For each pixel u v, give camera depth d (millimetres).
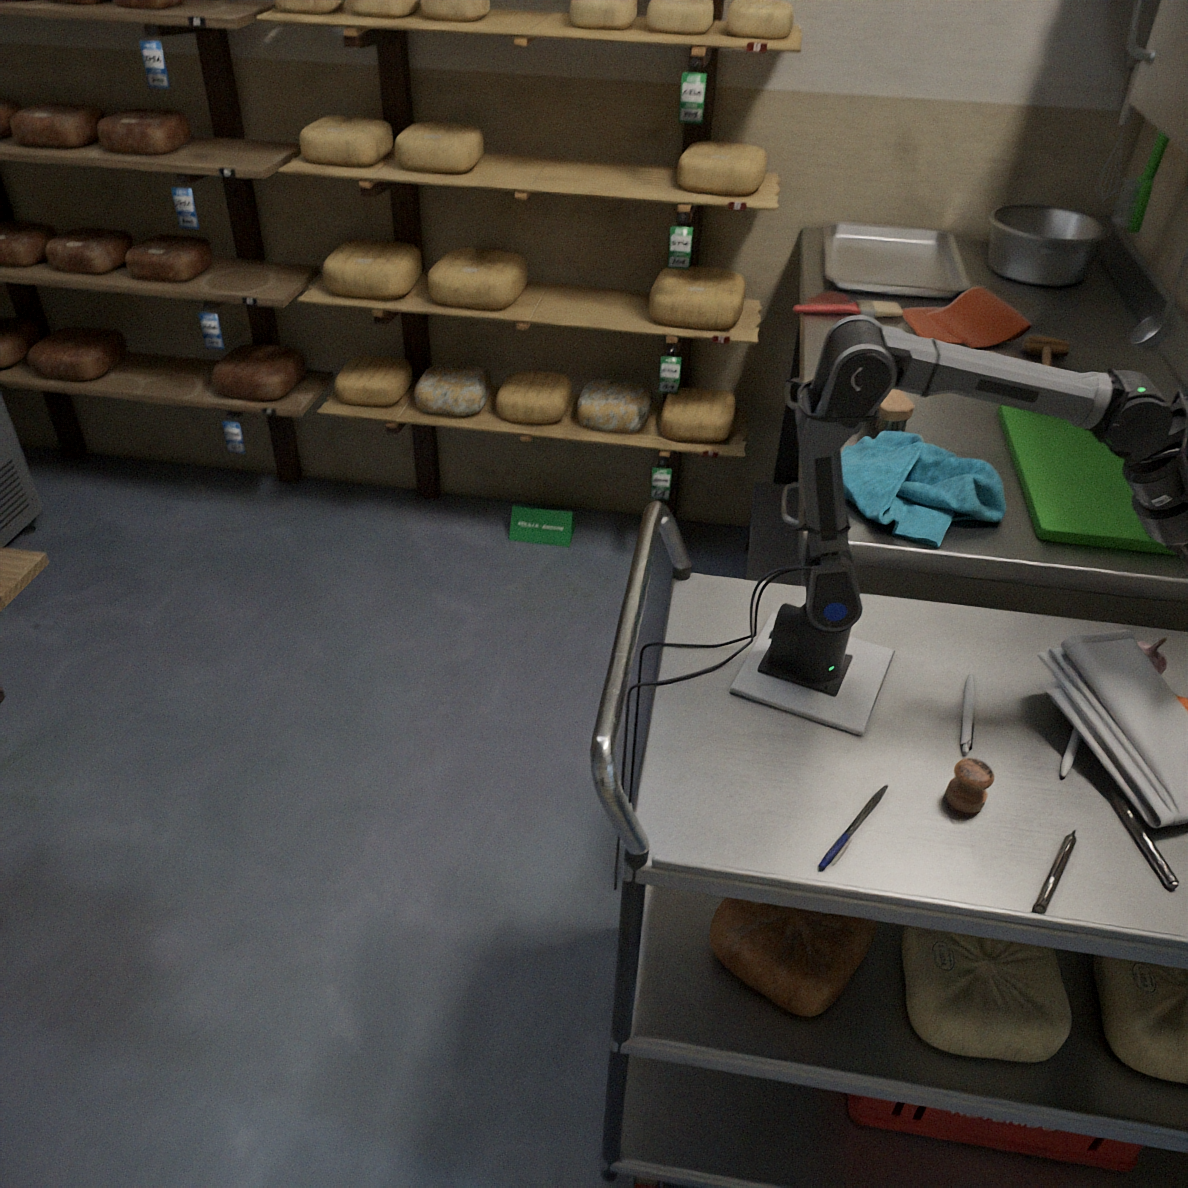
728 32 2125
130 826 2129
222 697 2440
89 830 2118
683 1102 1511
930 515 1458
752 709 1214
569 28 2118
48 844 2088
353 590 2781
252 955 1898
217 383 2764
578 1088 1715
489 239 2673
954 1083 1207
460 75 2442
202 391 2819
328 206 2693
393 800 2200
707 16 2066
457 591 2788
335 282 2519
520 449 3044
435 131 2360
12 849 2076
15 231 2705
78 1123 1652
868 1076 1200
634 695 2478
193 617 2674
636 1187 1498
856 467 1512
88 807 2166
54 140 2439
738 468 2958
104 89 2606
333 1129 1654
